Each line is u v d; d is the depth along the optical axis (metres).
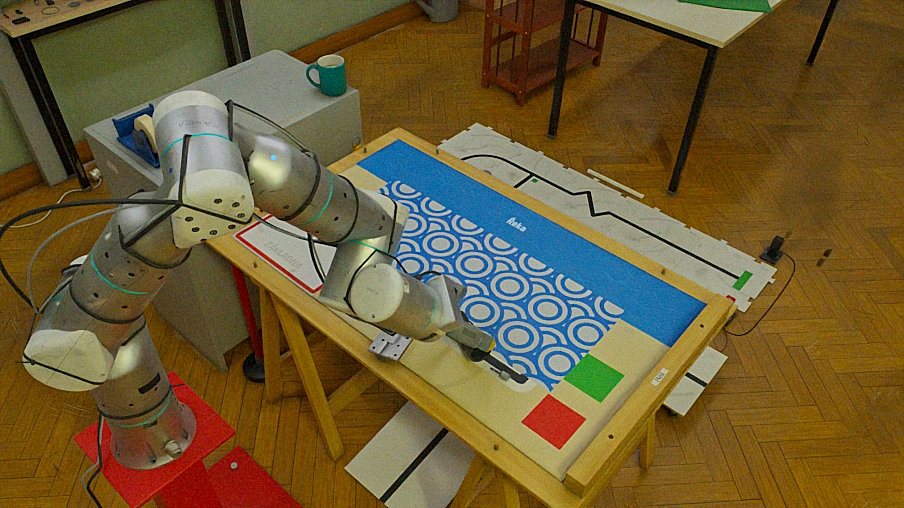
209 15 3.160
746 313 2.479
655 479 1.991
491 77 3.520
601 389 1.388
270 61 2.207
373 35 3.995
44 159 2.817
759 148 3.260
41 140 2.771
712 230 2.811
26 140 2.760
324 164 2.126
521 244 1.702
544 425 1.323
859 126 3.433
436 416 1.334
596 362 1.440
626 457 1.852
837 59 3.958
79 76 2.838
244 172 0.883
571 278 1.620
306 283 1.580
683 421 2.138
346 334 1.477
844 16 4.399
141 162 1.792
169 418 1.296
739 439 2.096
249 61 2.209
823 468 2.032
